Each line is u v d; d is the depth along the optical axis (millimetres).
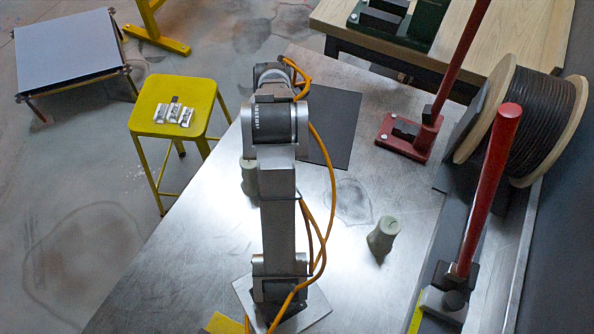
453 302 657
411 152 914
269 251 573
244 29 2477
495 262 792
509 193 884
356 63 2336
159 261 792
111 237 1753
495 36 1155
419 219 848
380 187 887
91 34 2085
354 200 869
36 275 1661
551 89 689
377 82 1053
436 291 705
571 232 606
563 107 676
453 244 788
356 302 756
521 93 691
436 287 744
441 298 679
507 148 399
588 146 670
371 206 862
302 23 2515
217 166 910
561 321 534
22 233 1757
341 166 909
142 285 767
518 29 1172
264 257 585
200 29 2472
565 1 1113
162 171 1689
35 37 2067
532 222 740
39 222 1785
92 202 1841
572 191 657
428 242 821
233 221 839
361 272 786
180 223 835
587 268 529
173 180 1908
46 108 2127
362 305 753
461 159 774
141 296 756
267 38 2437
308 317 731
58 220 1791
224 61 2330
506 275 715
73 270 1674
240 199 867
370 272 787
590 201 591
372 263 796
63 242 1738
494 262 797
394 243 819
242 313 743
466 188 880
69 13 2533
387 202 868
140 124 1278
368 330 730
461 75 1105
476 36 1154
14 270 1670
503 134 382
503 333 638
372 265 794
